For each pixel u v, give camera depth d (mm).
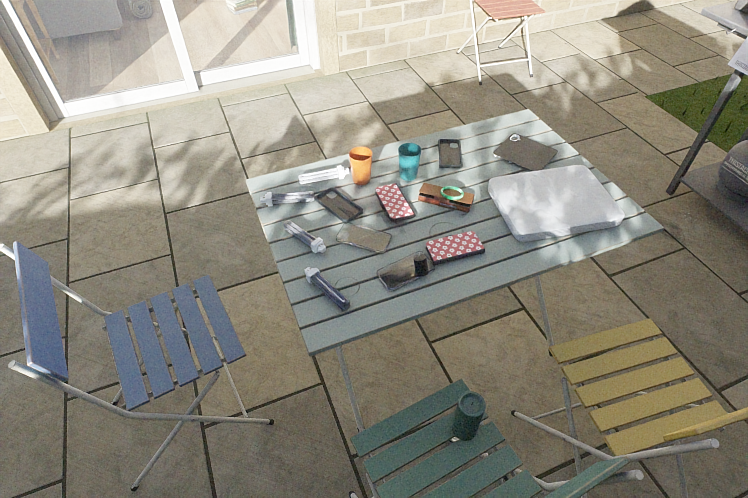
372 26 3391
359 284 1306
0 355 1983
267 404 1839
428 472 1231
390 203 1496
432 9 3476
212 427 1780
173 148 2924
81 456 1710
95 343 2016
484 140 1746
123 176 2745
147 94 3239
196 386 1889
